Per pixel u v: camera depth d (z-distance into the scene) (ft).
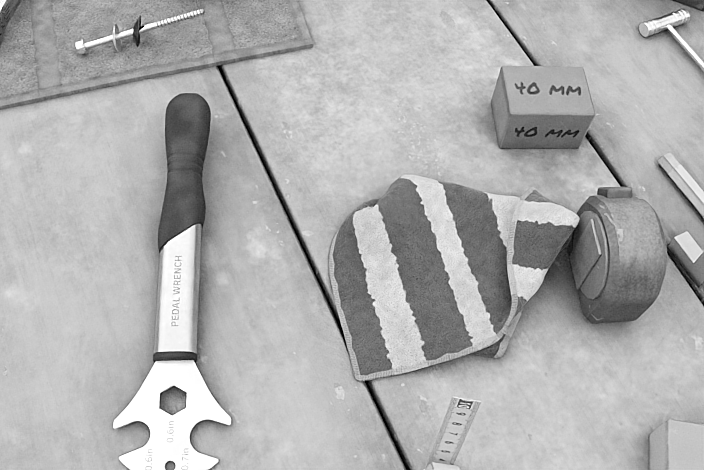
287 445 1.499
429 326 1.585
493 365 1.595
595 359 1.608
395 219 1.636
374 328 1.613
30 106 1.883
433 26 2.058
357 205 1.773
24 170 1.790
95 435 1.494
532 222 1.631
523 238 1.634
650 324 1.652
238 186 1.788
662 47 2.056
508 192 1.806
